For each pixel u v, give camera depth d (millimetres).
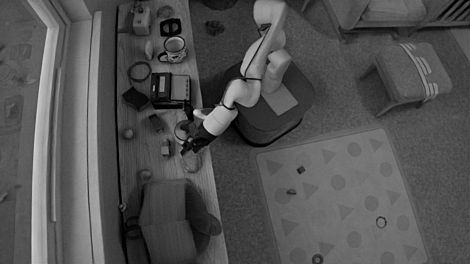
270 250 1592
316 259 1578
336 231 1644
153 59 1277
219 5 2137
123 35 1317
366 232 1650
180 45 1277
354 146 1850
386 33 2255
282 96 1602
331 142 1849
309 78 2023
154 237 867
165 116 1181
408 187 1773
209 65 2004
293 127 1845
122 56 1273
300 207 1685
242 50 2069
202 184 1092
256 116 1558
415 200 1749
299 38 2149
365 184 1761
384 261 1589
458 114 2022
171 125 1169
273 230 1627
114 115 1179
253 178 1739
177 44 1275
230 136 1826
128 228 960
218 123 930
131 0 1847
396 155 1848
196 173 1106
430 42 2272
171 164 1111
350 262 1580
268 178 1737
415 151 1878
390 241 1636
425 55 1699
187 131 1072
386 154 1846
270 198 1694
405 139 1906
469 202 1766
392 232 1657
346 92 2005
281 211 1670
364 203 1716
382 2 1757
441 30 2343
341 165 1797
